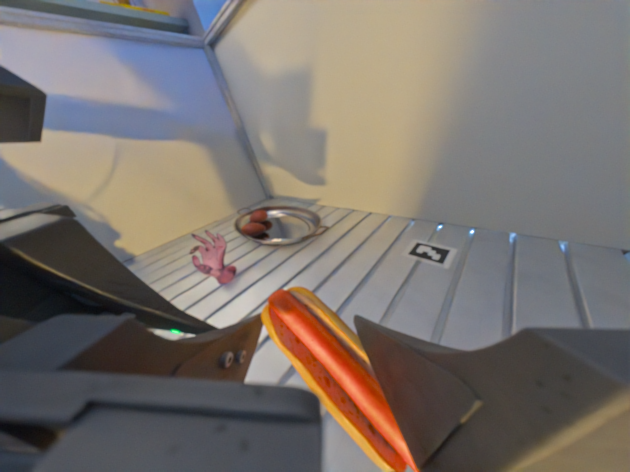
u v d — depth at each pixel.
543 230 0.327
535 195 0.303
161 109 0.497
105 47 0.395
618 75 0.198
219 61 0.524
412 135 0.353
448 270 0.310
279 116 0.524
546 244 0.320
